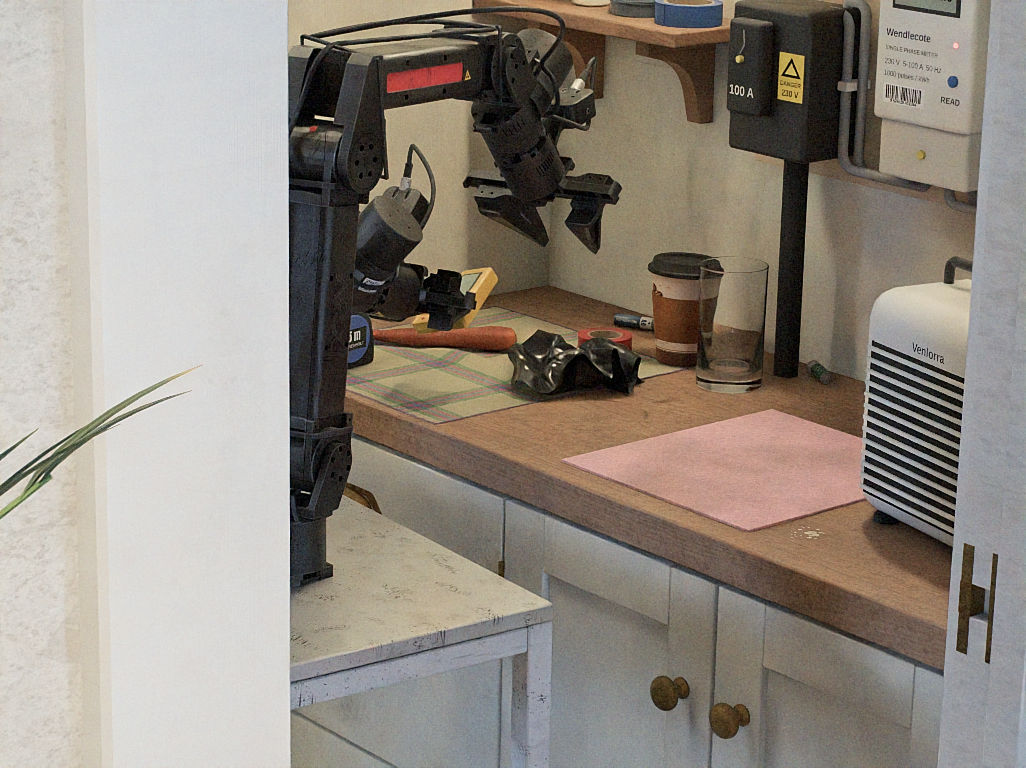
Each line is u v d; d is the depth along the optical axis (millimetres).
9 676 1038
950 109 2642
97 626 1043
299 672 2128
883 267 2854
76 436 750
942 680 2209
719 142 3018
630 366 2839
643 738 2538
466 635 2219
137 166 1001
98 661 1047
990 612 1955
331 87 2263
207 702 1082
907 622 2225
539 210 3259
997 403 1917
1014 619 1923
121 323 1013
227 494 1064
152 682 1061
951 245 2774
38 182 996
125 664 1051
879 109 2716
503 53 2425
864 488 2427
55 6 984
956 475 2303
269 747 1109
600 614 2558
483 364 2908
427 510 2734
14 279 999
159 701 1066
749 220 3001
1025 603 1912
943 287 2390
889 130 2721
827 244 2913
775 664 2365
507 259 3243
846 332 2913
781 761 2393
